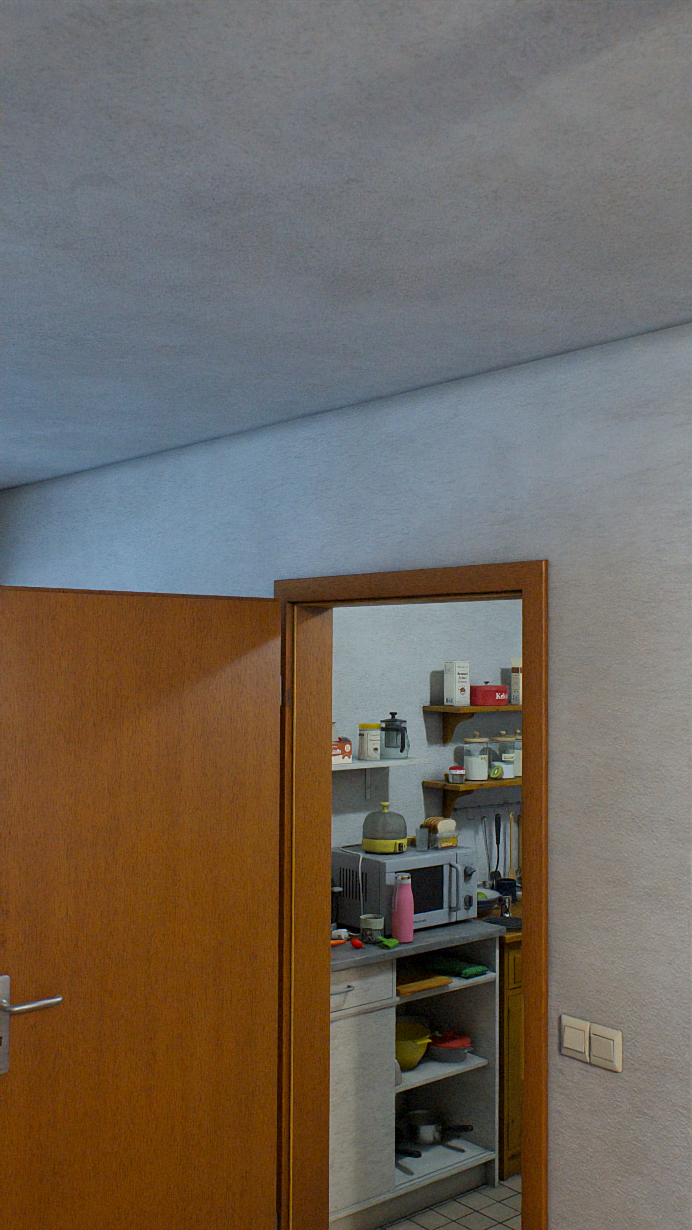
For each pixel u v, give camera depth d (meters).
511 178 1.603
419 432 2.855
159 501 3.764
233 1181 3.050
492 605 4.845
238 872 3.080
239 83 1.343
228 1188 3.040
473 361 2.589
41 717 2.734
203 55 1.281
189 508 3.629
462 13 1.194
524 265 1.957
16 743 2.694
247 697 3.109
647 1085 2.314
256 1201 3.095
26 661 2.713
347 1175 3.694
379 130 1.460
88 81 1.340
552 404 2.541
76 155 1.538
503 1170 4.162
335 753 4.033
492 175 1.593
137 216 1.750
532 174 1.589
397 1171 3.961
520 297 2.130
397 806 4.484
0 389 2.890
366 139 1.485
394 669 4.488
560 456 2.520
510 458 2.629
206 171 1.586
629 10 1.187
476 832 4.757
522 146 1.503
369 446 2.994
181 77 1.330
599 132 1.461
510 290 2.090
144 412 3.151
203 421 3.267
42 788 2.732
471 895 4.190
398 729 4.247
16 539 4.563
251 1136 3.089
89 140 1.493
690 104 1.386
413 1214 3.908
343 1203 3.681
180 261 1.948
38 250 1.899
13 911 2.681
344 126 1.449
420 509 2.846
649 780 2.328
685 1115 2.248
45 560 4.369
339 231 1.806
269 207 1.712
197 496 3.596
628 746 2.369
